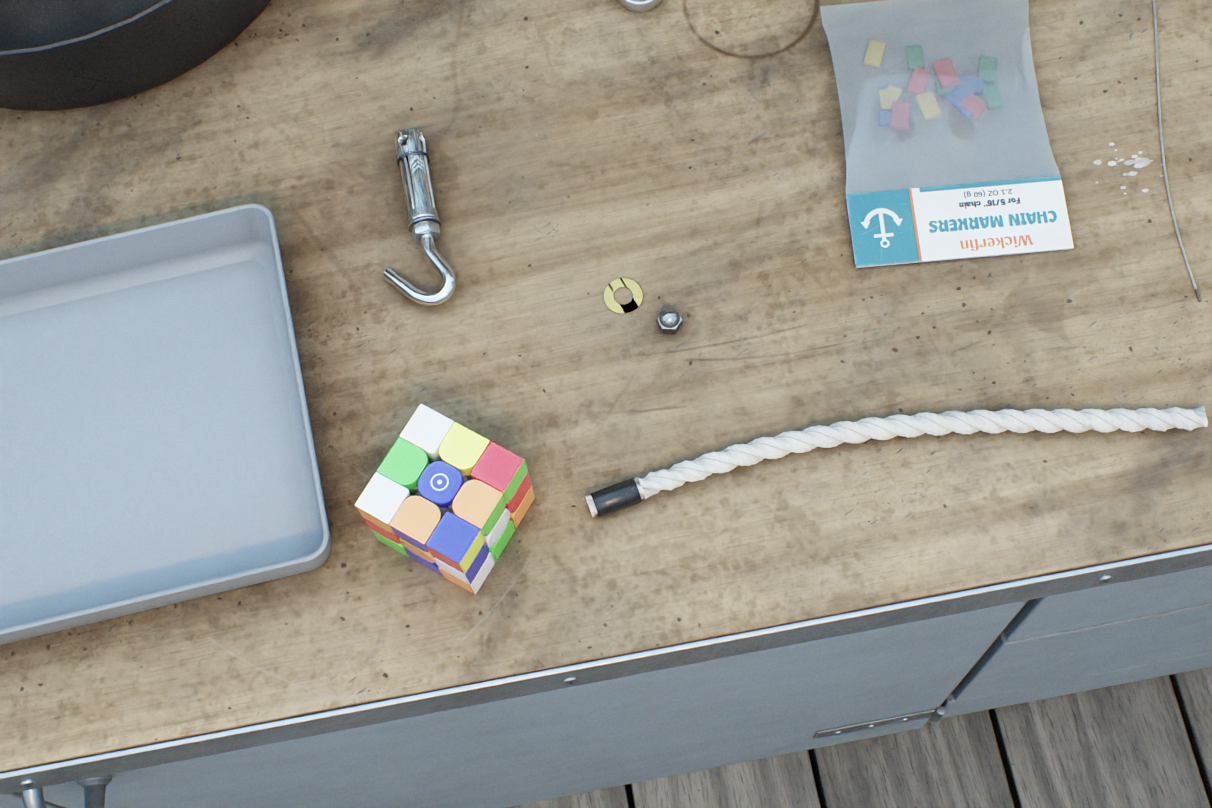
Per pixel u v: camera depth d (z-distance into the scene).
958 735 1.590
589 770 1.339
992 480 0.749
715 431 0.764
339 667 0.731
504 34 0.853
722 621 0.730
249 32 0.861
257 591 0.746
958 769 1.578
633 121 0.829
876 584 0.733
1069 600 1.031
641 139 0.825
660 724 1.189
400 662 0.731
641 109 0.832
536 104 0.836
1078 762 1.575
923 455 0.755
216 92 0.848
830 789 1.577
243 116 0.842
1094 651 1.238
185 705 0.728
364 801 1.276
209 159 0.833
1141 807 1.556
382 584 0.744
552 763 1.269
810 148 0.819
